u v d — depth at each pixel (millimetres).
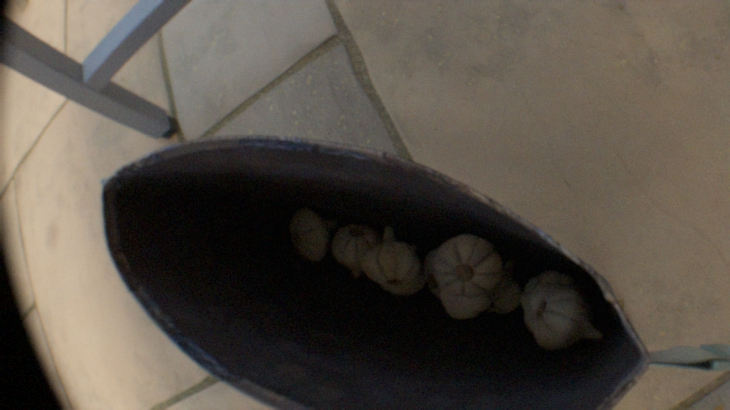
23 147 600
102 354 510
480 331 460
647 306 548
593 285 550
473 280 431
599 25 629
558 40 624
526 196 579
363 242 506
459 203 310
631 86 610
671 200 577
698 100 605
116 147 598
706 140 593
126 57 426
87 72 396
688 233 568
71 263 545
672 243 565
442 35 629
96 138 602
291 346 293
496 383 316
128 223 258
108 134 604
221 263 360
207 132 606
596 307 544
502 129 598
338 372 280
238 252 410
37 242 551
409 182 297
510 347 421
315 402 229
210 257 352
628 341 295
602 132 596
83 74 396
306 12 642
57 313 520
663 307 547
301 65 628
